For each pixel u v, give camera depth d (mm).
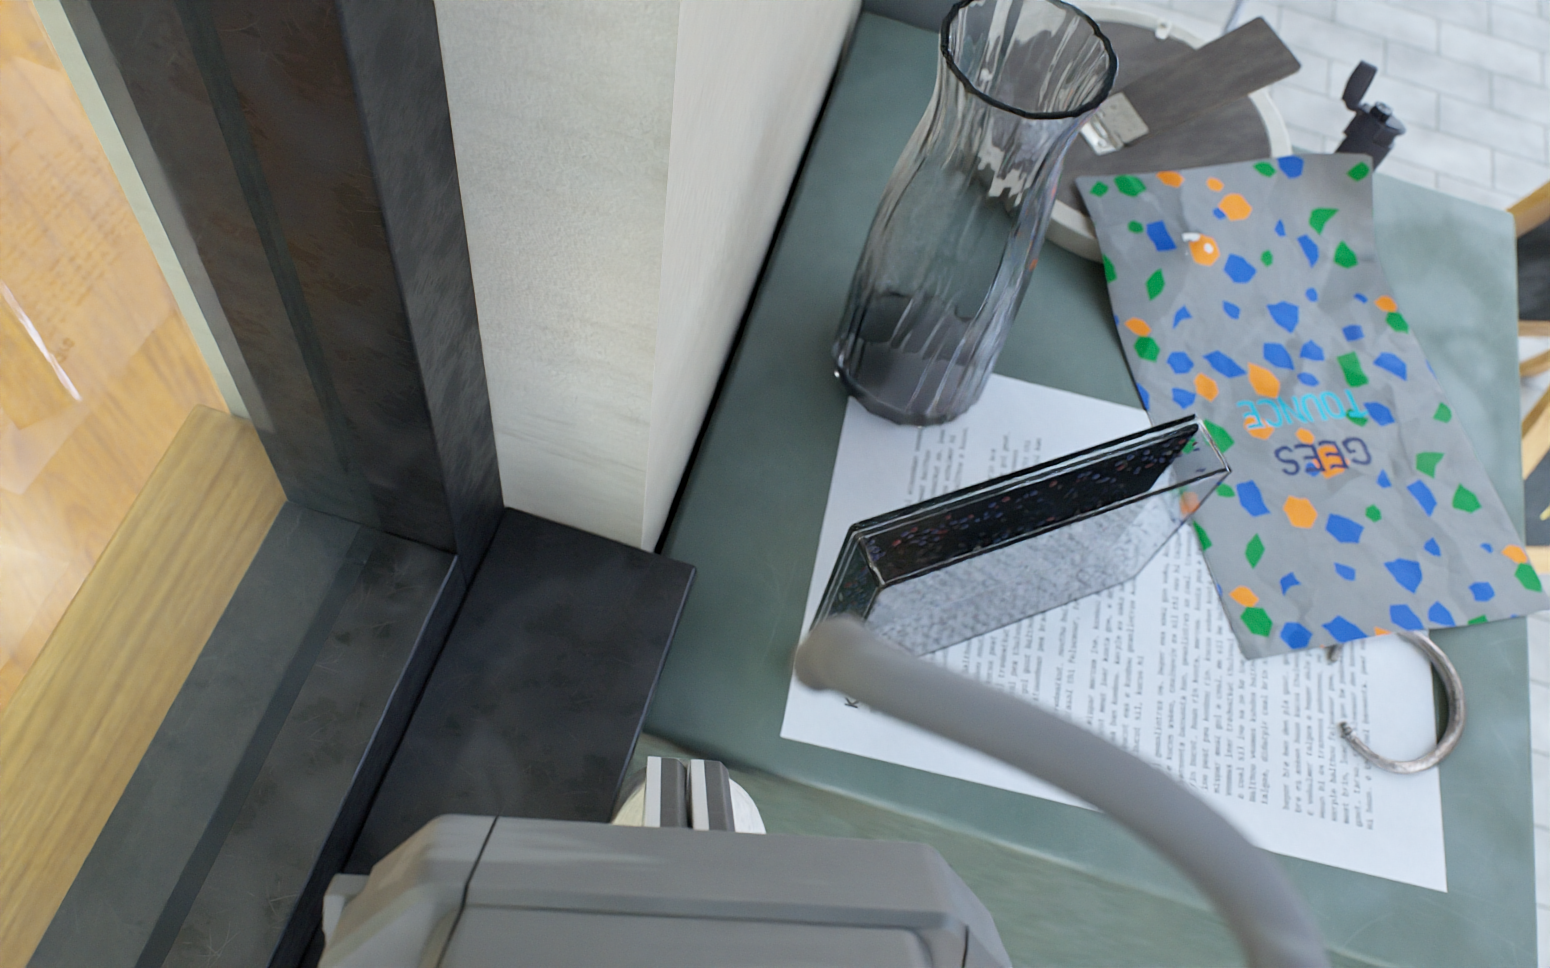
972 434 618
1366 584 605
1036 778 114
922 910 213
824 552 575
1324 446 644
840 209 675
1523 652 604
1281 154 723
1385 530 624
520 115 323
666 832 227
